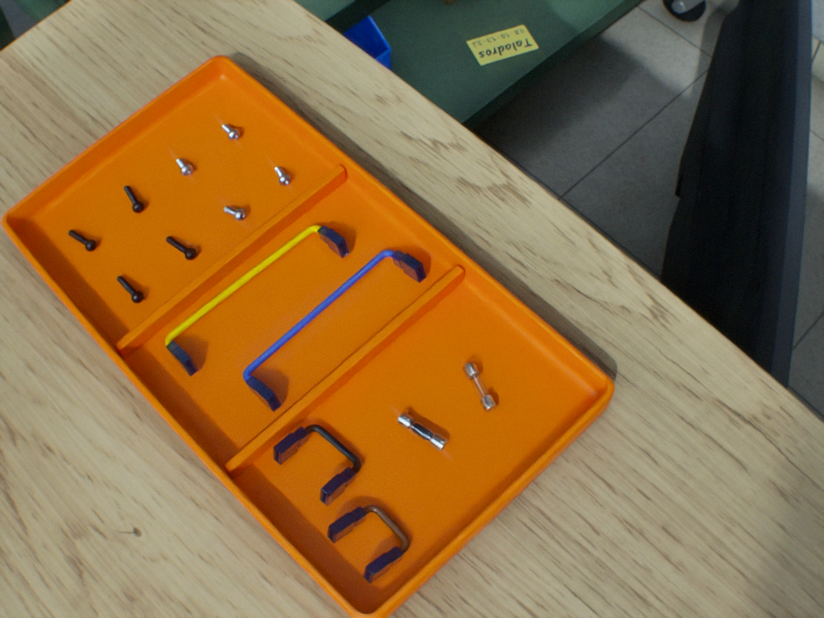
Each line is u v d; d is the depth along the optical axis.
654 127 1.537
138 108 0.465
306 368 0.398
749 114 0.967
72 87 0.474
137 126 0.448
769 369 0.683
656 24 1.638
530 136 1.533
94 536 0.371
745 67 1.064
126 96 0.469
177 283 0.417
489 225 0.429
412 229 0.422
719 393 0.391
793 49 0.818
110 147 0.444
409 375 0.395
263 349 0.402
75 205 0.437
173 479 0.381
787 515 0.367
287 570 0.364
